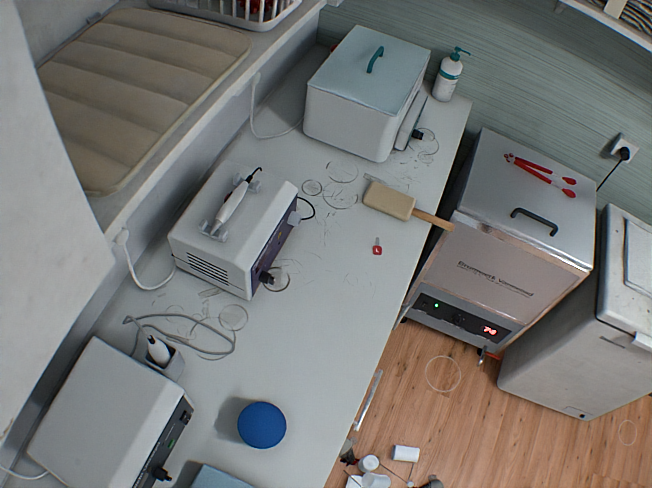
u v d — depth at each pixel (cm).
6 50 18.0
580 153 148.0
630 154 133.4
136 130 43.0
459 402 185.7
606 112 130.3
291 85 145.1
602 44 113.3
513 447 175.9
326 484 162.3
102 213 39.3
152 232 108.0
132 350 91.1
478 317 170.8
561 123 142.8
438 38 139.7
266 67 130.7
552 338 149.3
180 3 59.7
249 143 129.1
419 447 173.7
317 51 157.4
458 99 151.9
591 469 170.7
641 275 125.4
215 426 87.5
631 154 133.1
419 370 192.2
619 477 168.2
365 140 123.7
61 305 32.3
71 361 89.8
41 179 25.3
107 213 39.4
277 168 125.2
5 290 25.2
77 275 33.3
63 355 86.5
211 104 48.3
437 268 158.2
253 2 55.8
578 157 149.7
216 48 52.3
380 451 171.6
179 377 92.0
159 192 103.6
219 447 85.2
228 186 100.6
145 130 43.4
